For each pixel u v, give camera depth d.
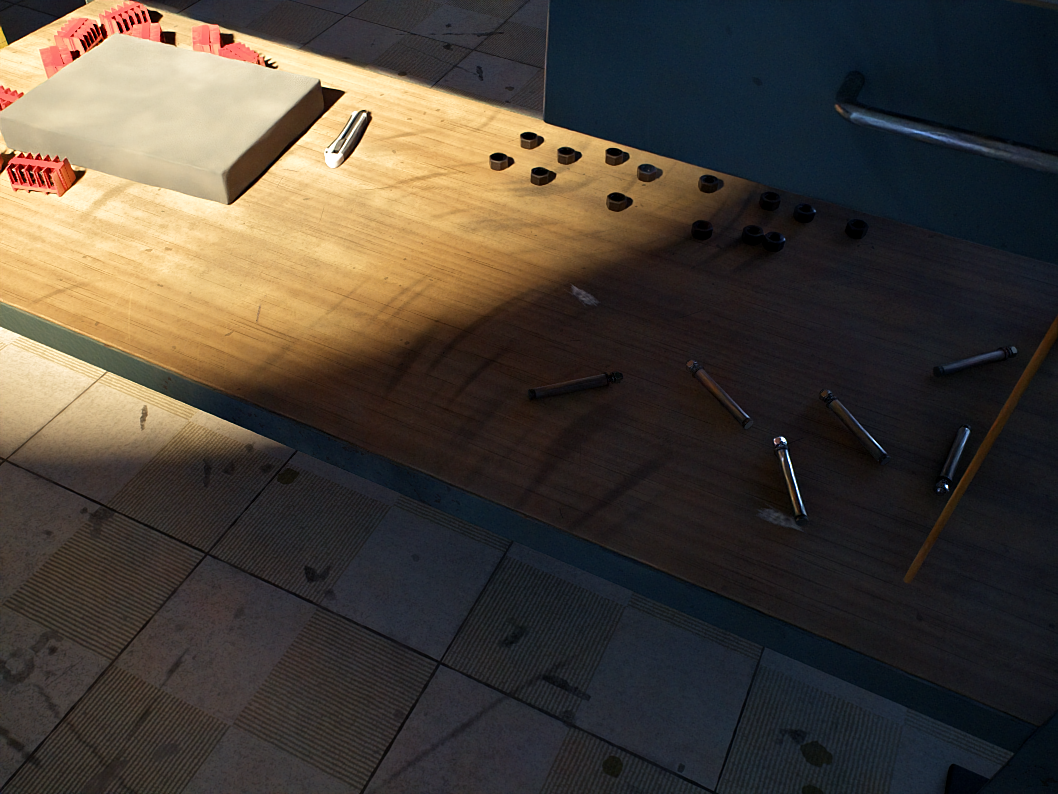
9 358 1.297
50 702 0.967
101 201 1.220
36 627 1.023
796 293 1.142
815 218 1.248
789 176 0.525
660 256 1.182
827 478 0.947
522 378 1.028
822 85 0.484
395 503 1.150
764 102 0.503
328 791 0.914
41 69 1.440
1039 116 0.449
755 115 0.510
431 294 1.118
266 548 1.100
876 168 0.500
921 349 1.081
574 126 0.565
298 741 0.946
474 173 1.294
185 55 1.388
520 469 0.941
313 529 1.121
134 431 1.215
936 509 0.925
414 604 1.056
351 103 1.407
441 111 1.401
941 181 0.490
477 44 1.960
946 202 0.496
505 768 0.934
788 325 1.102
